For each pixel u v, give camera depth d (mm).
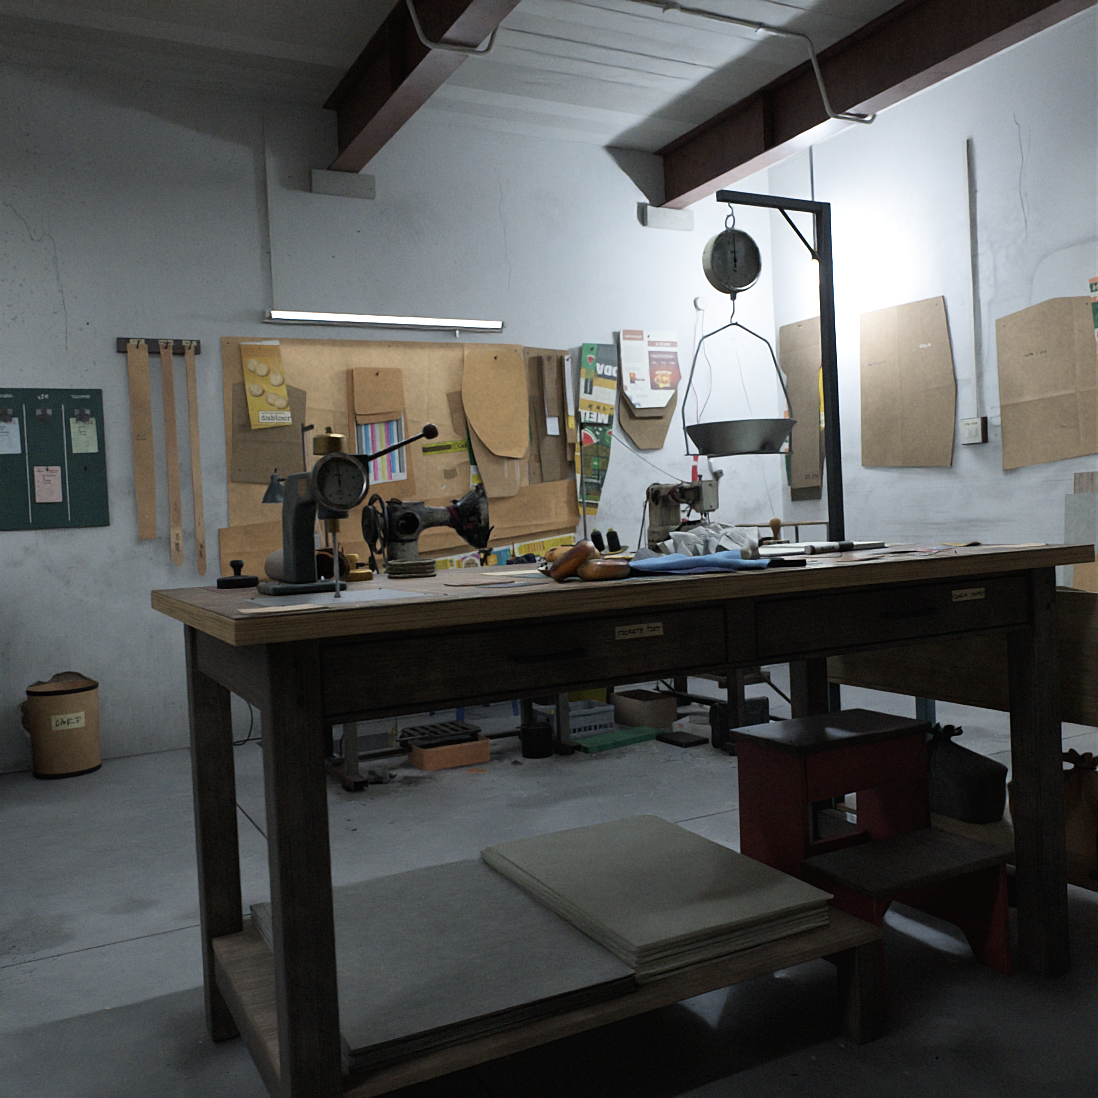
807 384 6029
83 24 4107
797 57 4728
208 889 1968
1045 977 2071
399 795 3707
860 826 2438
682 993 1665
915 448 5363
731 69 4831
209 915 1969
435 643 1479
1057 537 4678
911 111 5283
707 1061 1822
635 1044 1892
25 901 2801
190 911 2667
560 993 1586
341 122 4994
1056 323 4618
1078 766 2366
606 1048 1883
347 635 1418
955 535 5181
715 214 6100
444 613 1419
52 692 4201
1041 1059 1776
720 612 1710
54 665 4476
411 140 5232
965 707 4770
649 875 2006
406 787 3815
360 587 1790
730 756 4049
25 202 4430
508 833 3197
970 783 2573
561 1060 1849
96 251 4558
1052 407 4654
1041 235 4668
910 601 1909
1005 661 2296
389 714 1445
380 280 5155
